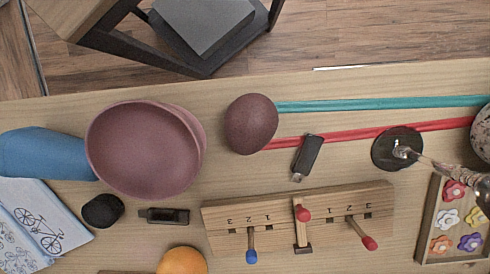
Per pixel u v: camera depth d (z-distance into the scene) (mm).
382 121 245
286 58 961
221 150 257
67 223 273
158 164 251
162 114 231
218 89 239
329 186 267
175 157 250
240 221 257
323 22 921
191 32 708
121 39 258
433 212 259
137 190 225
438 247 278
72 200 278
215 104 243
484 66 228
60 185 272
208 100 242
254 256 209
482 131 218
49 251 291
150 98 242
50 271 312
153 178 244
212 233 262
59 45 956
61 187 273
